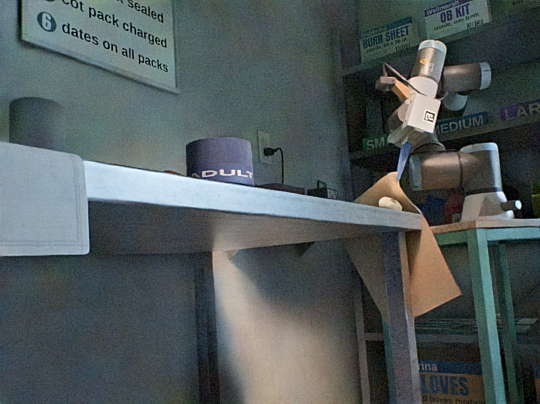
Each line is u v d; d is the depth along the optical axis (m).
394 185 1.059
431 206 2.053
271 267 1.697
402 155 1.062
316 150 2.068
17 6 1.054
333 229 0.867
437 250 1.032
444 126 1.936
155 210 0.471
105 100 1.212
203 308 1.314
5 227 0.325
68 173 0.371
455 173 1.205
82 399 1.063
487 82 1.154
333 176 2.166
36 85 1.067
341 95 2.143
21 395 0.960
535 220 1.052
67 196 0.367
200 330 1.316
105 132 1.200
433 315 2.301
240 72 1.692
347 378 2.041
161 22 1.395
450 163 1.208
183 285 1.349
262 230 0.785
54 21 1.114
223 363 1.440
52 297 1.037
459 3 1.949
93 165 0.398
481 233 0.974
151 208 0.456
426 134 1.036
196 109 1.483
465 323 2.015
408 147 1.062
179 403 1.284
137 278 1.224
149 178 0.445
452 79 1.156
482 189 1.191
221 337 1.447
